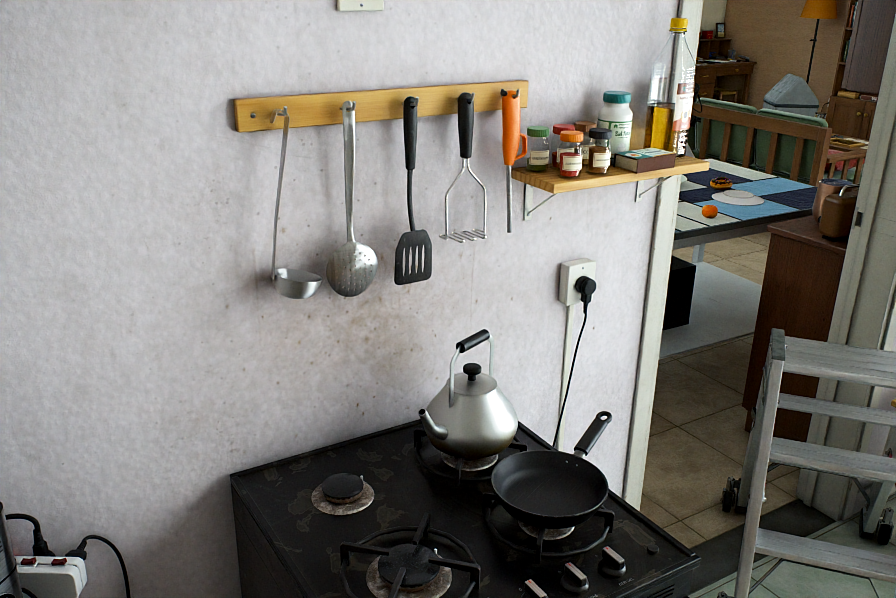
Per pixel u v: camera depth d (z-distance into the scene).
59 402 1.305
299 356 1.508
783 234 3.026
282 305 1.455
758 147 5.752
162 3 1.192
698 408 3.531
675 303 3.675
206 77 1.258
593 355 1.915
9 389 1.259
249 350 1.450
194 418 1.438
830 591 2.511
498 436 1.477
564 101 1.630
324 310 1.503
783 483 3.030
